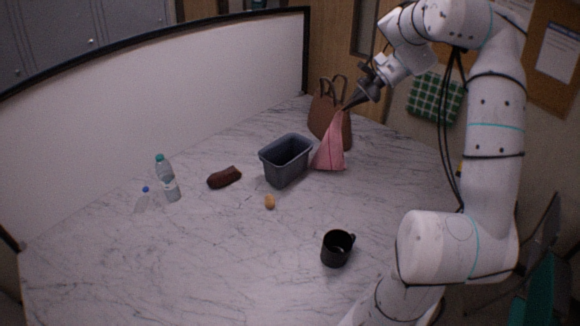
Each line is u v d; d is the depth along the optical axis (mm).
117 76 809
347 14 1462
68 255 711
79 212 874
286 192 1000
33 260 662
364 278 713
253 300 664
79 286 628
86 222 838
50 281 616
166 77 970
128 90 869
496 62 293
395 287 411
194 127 1199
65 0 577
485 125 312
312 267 750
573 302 1025
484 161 313
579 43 658
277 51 1367
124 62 805
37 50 584
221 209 929
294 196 984
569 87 794
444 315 1277
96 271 683
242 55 1209
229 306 646
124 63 806
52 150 713
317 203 956
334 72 1772
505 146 291
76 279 645
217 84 1185
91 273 674
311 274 731
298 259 773
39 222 743
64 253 714
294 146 1089
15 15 465
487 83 305
